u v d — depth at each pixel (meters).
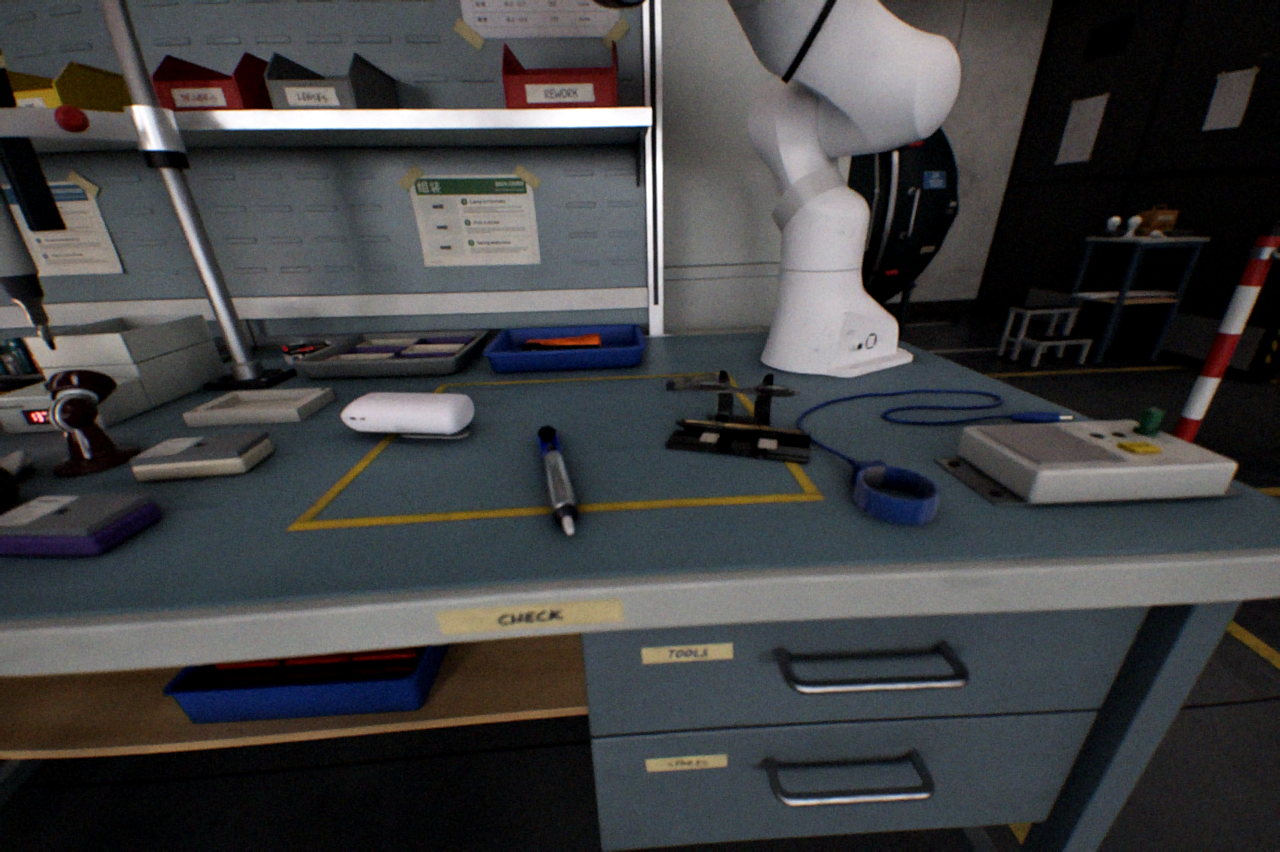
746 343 0.873
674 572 0.318
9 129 0.505
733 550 0.335
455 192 0.853
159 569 0.340
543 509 0.389
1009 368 3.178
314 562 0.340
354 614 0.304
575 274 0.919
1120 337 3.538
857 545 0.338
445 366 0.731
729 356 0.796
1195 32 2.973
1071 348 3.559
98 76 0.692
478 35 0.768
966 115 4.223
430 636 0.315
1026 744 0.484
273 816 0.909
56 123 0.531
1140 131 3.344
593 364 0.745
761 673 0.429
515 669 0.932
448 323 0.944
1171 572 0.325
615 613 0.316
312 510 0.400
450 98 0.800
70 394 0.480
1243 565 0.326
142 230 0.856
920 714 0.459
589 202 0.869
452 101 0.802
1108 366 3.156
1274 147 2.642
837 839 0.847
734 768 0.478
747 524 0.363
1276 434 2.215
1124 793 0.493
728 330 0.990
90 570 0.342
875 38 0.513
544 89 0.657
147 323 0.715
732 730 0.458
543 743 1.005
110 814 0.918
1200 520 0.358
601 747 0.456
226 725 0.858
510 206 0.865
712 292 1.050
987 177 4.429
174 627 0.300
